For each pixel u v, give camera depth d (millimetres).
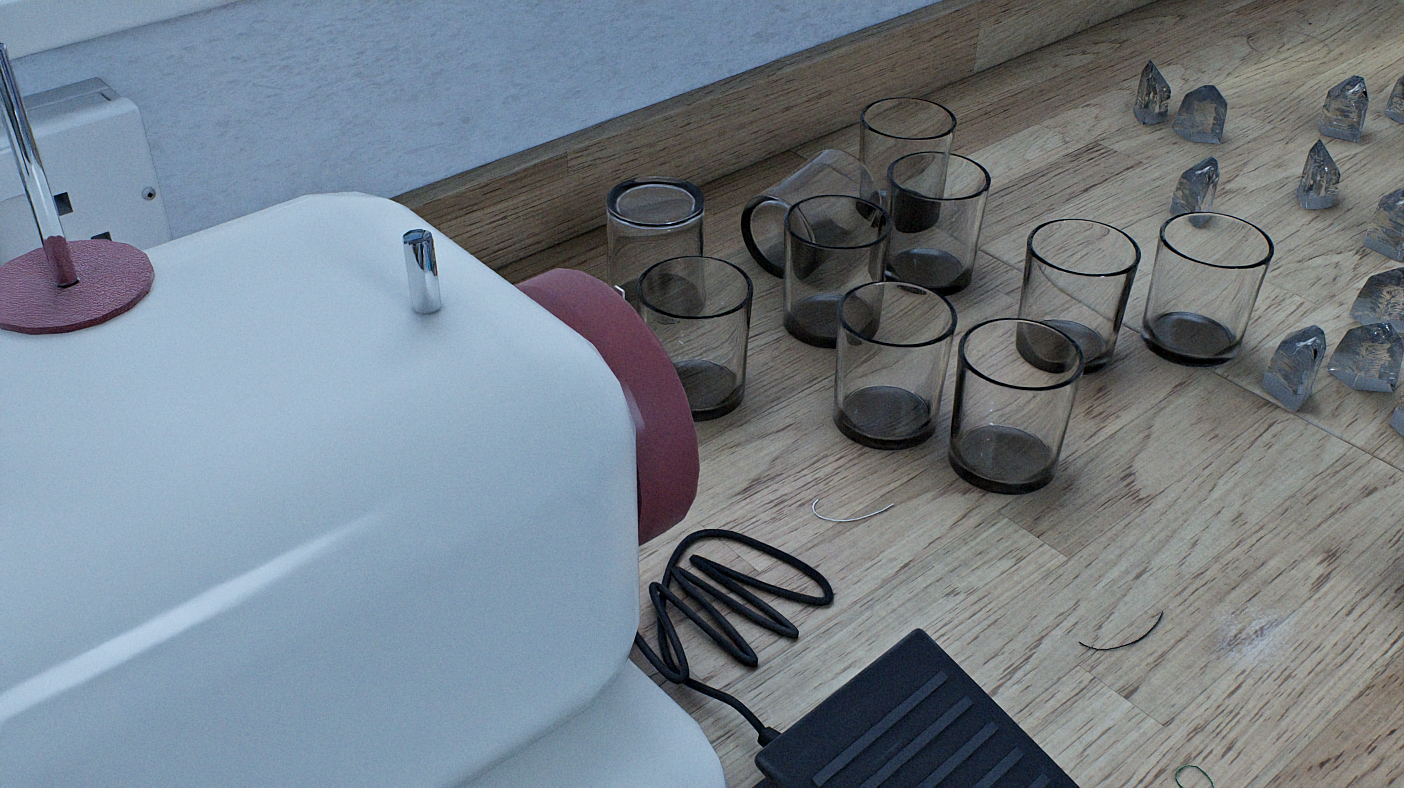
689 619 595
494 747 278
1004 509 653
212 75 663
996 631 591
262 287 271
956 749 472
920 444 691
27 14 566
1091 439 695
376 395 244
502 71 774
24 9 564
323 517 228
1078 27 1100
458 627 252
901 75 980
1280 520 649
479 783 285
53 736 206
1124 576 618
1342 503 659
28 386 245
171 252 284
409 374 249
